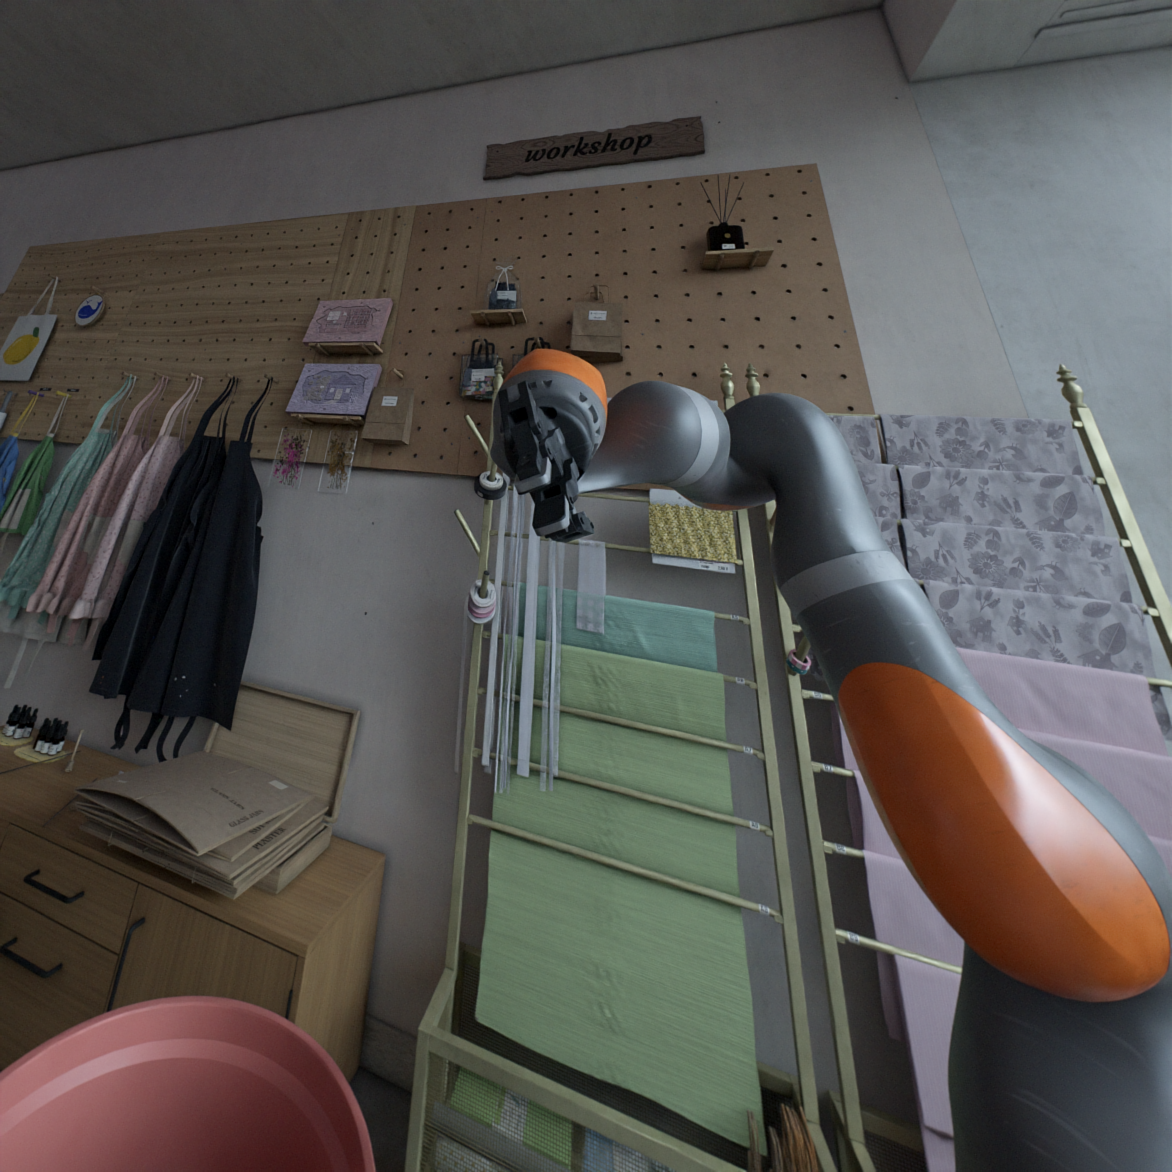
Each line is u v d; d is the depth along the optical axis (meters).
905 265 1.684
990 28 1.747
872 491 1.349
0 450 2.524
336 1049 1.165
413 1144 0.975
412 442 1.914
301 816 1.378
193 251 2.798
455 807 1.439
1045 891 0.377
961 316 1.572
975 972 0.462
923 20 1.860
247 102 3.072
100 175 3.524
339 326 2.172
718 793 1.202
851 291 1.701
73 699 1.932
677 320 1.802
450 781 1.468
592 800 1.263
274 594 1.866
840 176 1.884
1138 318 1.437
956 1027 0.449
